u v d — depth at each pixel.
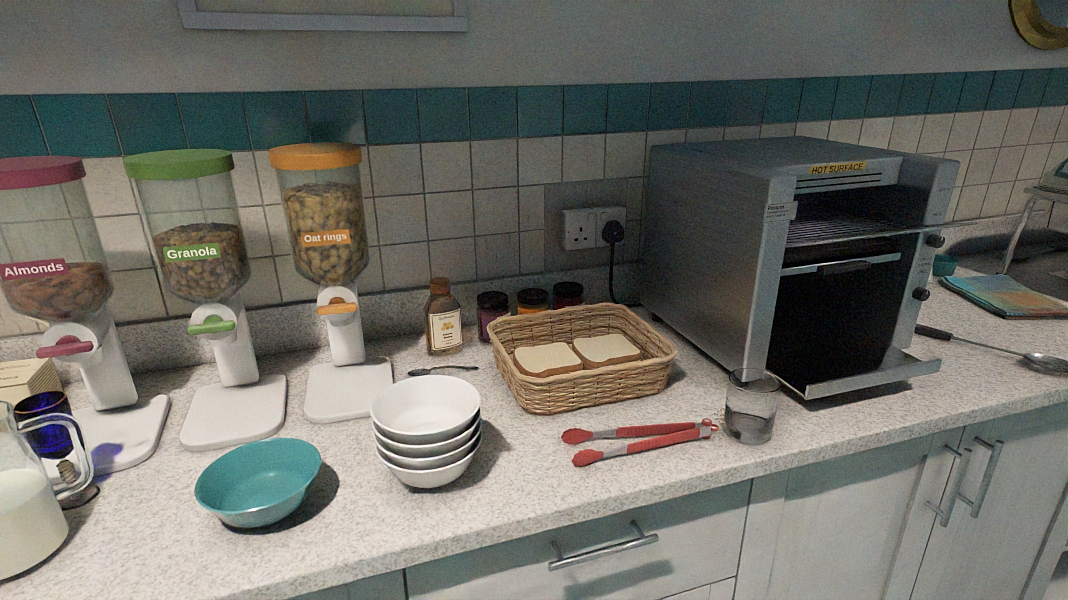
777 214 0.927
